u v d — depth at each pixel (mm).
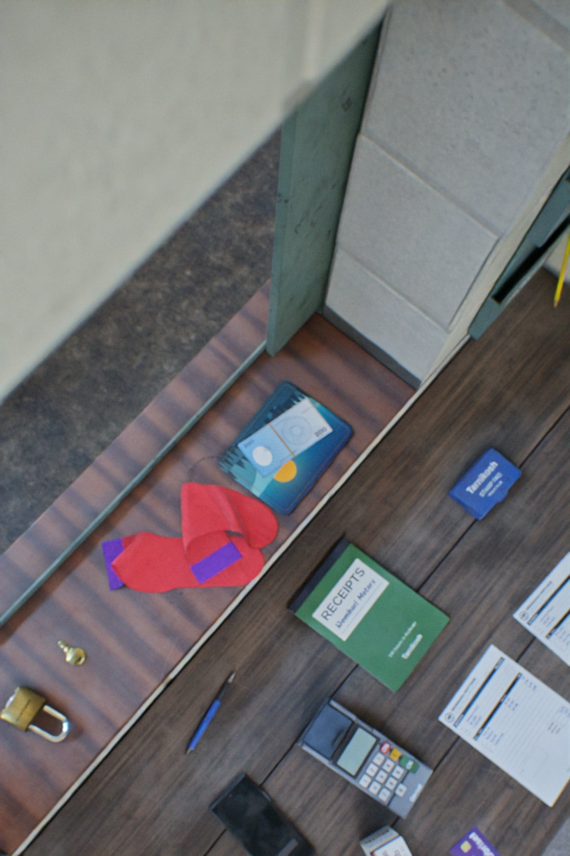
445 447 1241
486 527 1216
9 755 1006
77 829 1087
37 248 163
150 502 1090
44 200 155
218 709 1132
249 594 1172
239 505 1093
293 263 934
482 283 893
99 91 147
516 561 1206
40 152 145
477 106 678
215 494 1087
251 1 168
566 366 1283
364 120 785
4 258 157
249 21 172
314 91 675
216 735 1124
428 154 760
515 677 1165
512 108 656
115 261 193
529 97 638
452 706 1151
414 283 945
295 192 790
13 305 170
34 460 2148
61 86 138
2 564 1060
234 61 177
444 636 1174
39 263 167
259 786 1128
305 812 1108
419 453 1237
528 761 1140
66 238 169
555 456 1248
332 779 1119
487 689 1159
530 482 1236
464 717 1148
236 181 2374
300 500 1101
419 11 650
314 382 1144
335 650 1160
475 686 1159
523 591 1196
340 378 1148
